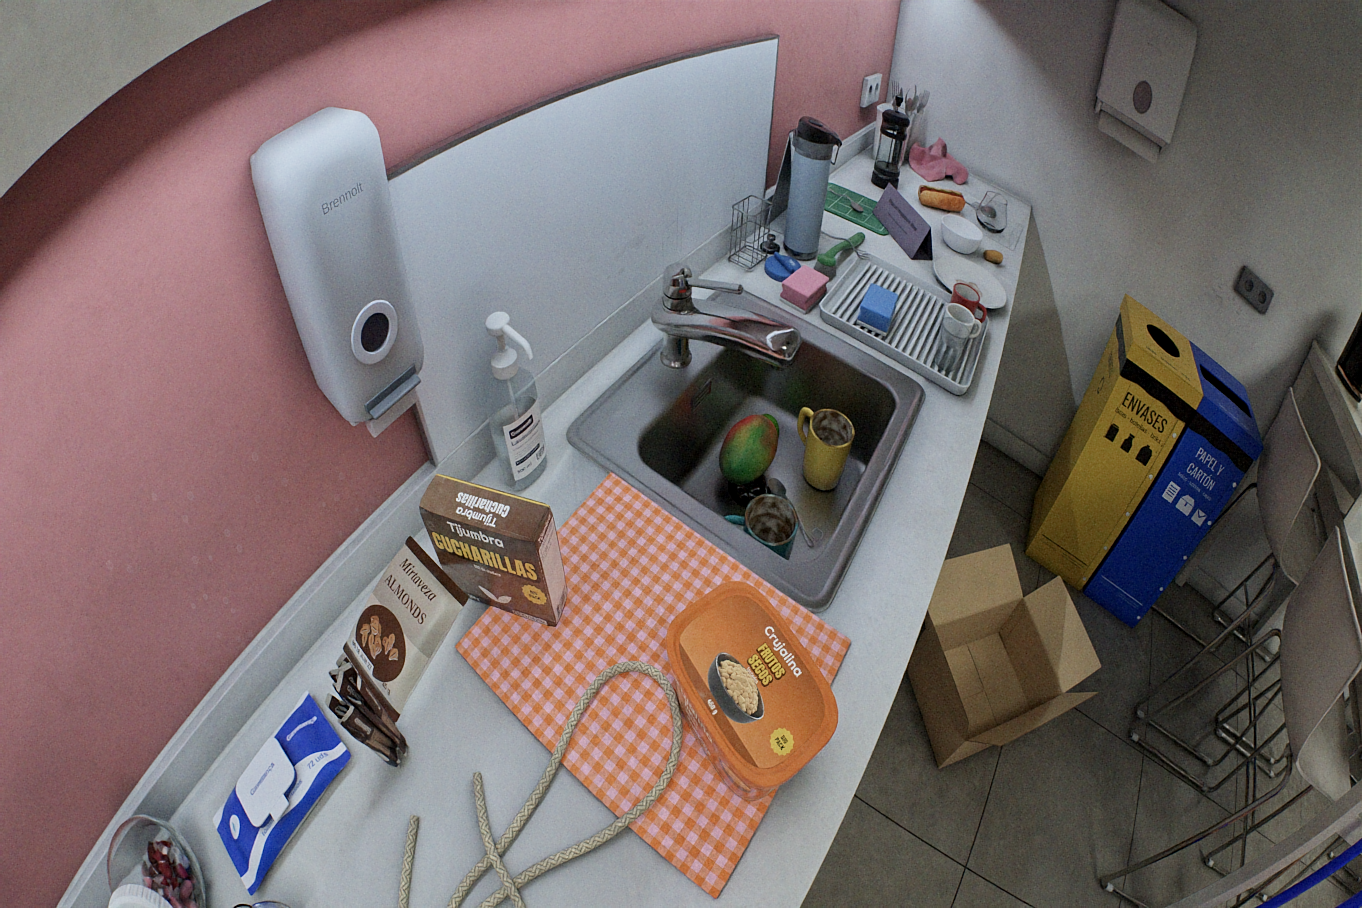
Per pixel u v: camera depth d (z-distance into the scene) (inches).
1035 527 70.47
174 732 15.58
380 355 17.29
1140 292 56.84
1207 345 52.07
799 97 45.99
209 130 11.13
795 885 17.98
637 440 31.39
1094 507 60.39
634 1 25.21
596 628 24.17
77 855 9.61
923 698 56.73
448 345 24.18
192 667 16.24
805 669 19.53
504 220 24.14
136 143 8.82
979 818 49.56
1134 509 56.08
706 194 38.47
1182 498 50.37
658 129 30.91
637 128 29.32
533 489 28.95
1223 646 59.66
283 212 12.26
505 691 22.02
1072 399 71.60
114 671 12.29
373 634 21.39
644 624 24.44
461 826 18.47
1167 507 52.44
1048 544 67.91
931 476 30.85
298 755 17.78
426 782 19.32
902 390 35.35
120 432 11.36
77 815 9.96
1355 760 38.56
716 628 20.44
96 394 10.09
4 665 6.77
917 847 48.26
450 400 25.58
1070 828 47.39
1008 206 60.56
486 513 20.88
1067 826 47.60
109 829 11.71
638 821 19.23
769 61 38.02
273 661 19.96
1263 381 46.71
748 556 26.98
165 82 8.91
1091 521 61.55
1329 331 35.09
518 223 24.98
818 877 46.94
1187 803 45.94
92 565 10.95
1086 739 53.85
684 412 35.24
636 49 27.11
